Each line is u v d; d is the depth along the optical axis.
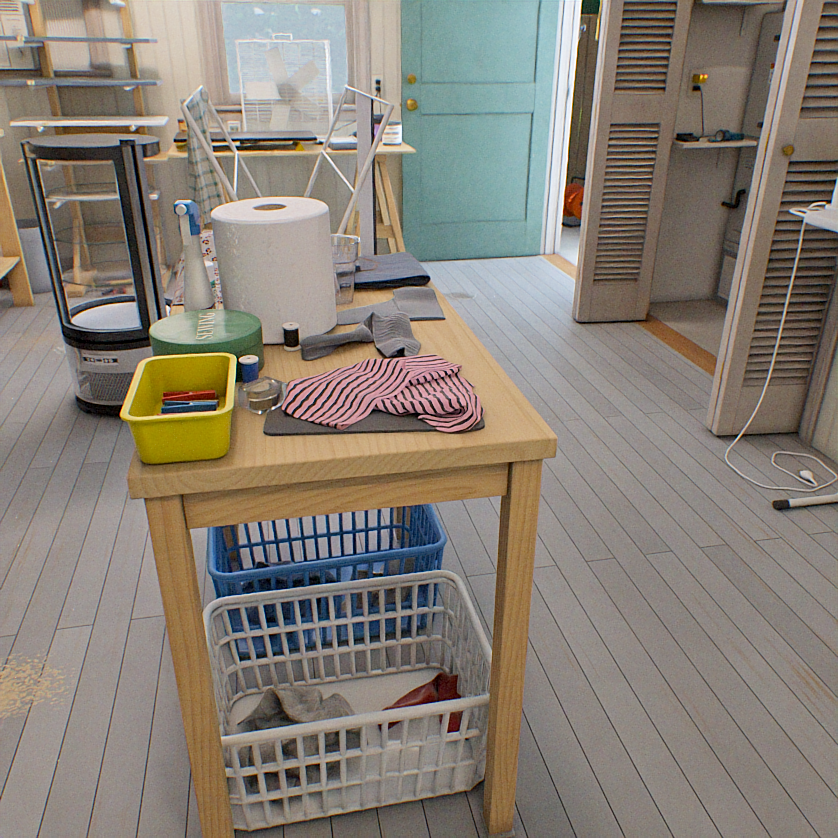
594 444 2.742
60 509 2.342
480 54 4.586
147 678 1.721
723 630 1.872
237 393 1.152
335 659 1.684
